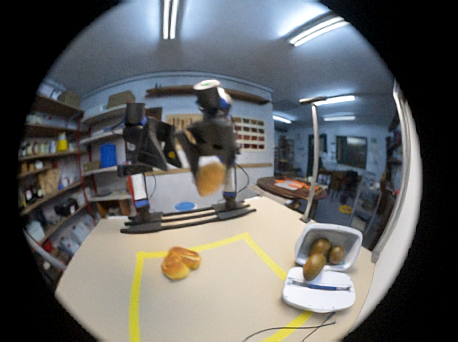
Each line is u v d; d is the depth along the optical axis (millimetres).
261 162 2110
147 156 215
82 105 737
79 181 853
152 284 223
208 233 524
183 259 315
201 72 1355
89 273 130
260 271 294
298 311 110
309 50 477
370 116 857
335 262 176
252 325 111
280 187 1121
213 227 573
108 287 134
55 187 391
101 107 818
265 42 618
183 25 375
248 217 655
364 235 673
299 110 2613
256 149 2004
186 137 212
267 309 151
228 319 138
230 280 273
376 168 1283
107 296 99
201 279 276
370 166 1539
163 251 384
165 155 275
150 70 1029
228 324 122
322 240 256
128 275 222
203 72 1364
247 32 508
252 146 1956
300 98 1884
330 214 1597
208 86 187
